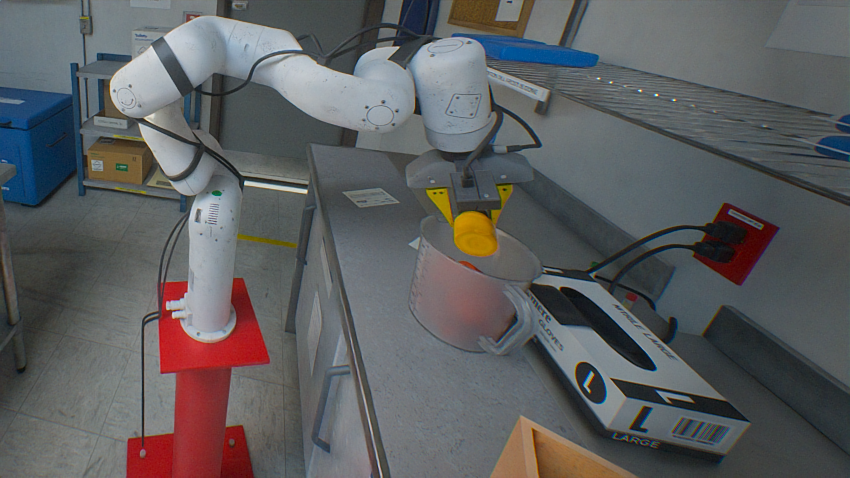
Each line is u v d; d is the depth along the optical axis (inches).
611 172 33.42
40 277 73.03
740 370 22.74
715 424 17.46
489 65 29.85
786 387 20.95
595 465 14.16
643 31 31.92
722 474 17.62
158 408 51.65
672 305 27.62
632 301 25.60
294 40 19.97
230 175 30.99
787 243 22.11
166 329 30.91
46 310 65.91
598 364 19.48
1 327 51.47
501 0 51.38
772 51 23.67
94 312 65.97
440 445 18.17
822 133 21.21
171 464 45.28
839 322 19.90
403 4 77.06
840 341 19.80
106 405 51.71
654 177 29.81
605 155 34.16
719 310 24.23
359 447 26.52
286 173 111.25
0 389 53.06
